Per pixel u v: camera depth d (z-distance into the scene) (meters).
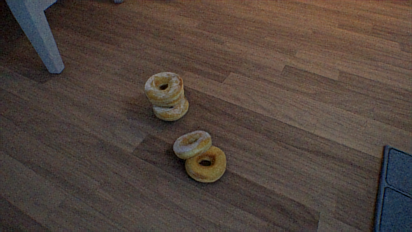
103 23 0.961
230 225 0.440
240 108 0.653
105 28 0.933
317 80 0.754
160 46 0.855
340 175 0.521
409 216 0.453
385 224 0.441
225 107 0.653
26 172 0.496
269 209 0.463
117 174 0.502
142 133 0.580
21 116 0.602
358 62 0.837
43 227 0.424
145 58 0.800
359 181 0.512
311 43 0.915
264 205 0.468
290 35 0.952
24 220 0.430
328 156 0.554
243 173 0.516
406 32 1.017
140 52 0.824
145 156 0.536
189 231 0.430
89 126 0.589
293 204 0.472
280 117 0.635
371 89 0.734
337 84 0.744
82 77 0.719
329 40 0.938
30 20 0.589
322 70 0.793
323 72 0.785
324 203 0.475
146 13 1.038
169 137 0.575
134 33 0.913
